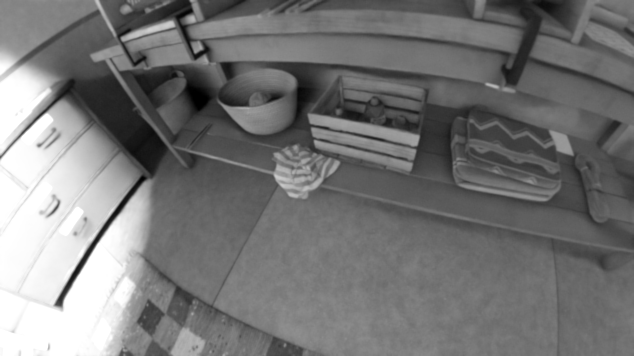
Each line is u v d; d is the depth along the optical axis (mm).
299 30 365
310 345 651
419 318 674
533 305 622
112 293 753
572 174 724
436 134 934
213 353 626
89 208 842
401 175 815
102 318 671
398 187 784
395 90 870
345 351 632
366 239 880
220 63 1254
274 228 945
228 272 830
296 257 857
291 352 632
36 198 581
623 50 222
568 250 714
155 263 859
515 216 658
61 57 769
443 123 972
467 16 271
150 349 615
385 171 833
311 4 331
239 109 856
